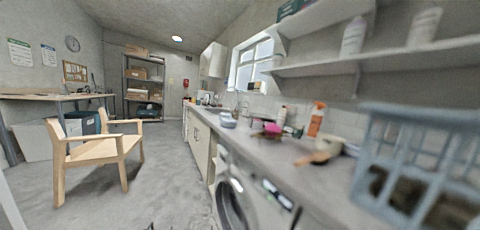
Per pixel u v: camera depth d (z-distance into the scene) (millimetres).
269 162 356
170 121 3406
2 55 852
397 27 418
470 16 291
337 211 195
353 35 448
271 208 368
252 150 430
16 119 968
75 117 1484
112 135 793
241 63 1743
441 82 337
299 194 245
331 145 455
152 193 973
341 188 260
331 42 634
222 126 678
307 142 608
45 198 735
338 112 605
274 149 463
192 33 2255
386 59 357
